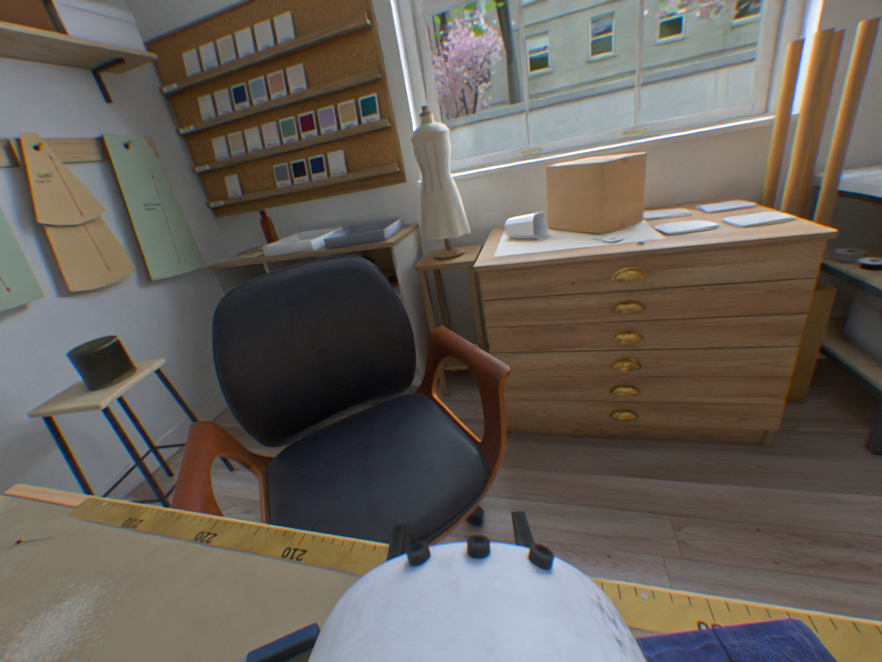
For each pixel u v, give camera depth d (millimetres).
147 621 278
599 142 1664
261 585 288
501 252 1388
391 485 740
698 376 1267
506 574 77
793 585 943
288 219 2133
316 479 778
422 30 1658
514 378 1467
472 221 1852
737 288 1111
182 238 1990
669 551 1071
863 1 1193
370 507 706
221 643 255
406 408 947
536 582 76
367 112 1729
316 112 1811
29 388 1427
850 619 206
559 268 1229
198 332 2132
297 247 1760
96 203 1613
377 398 1058
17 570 344
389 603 75
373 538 660
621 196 1324
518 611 68
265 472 864
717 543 1066
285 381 910
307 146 1881
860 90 1086
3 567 350
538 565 80
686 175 1529
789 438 1337
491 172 1705
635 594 236
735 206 1325
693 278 1132
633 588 239
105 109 1730
